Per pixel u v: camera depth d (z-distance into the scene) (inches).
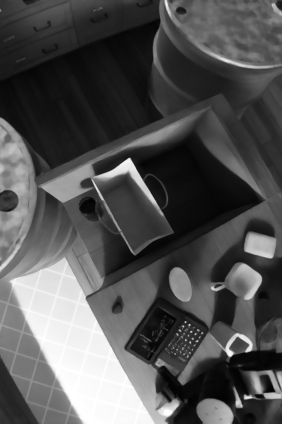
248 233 27.71
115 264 39.23
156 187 41.35
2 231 29.38
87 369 58.30
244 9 36.75
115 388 58.14
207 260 27.71
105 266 39.08
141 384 25.43
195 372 25.98
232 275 26.30
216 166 36.77
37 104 66.37
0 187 30.09
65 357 58.30
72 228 55.06
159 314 26.33
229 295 27.37
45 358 57.91
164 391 19.22
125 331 26.07
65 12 52.77
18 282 59.85
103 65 69.36
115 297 26.47
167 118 28.94
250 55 35.46
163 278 27.10
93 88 68.15
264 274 27.97
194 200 41.53
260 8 37.09
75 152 65.33
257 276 26.36
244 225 28.56
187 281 26.25
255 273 26.35
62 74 68.09
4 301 58.98
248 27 36.24
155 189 41.29
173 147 41.26
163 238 40.32
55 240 44.21
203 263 27.63
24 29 52.02
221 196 39.98
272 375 15.14
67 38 60.58
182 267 27.41
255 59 35.43
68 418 56.28
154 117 62.51
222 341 23.23
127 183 41.02
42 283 60.27
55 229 40.60
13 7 45.78
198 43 33.83
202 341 26.49
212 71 36.78
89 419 56.61
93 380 58.03
